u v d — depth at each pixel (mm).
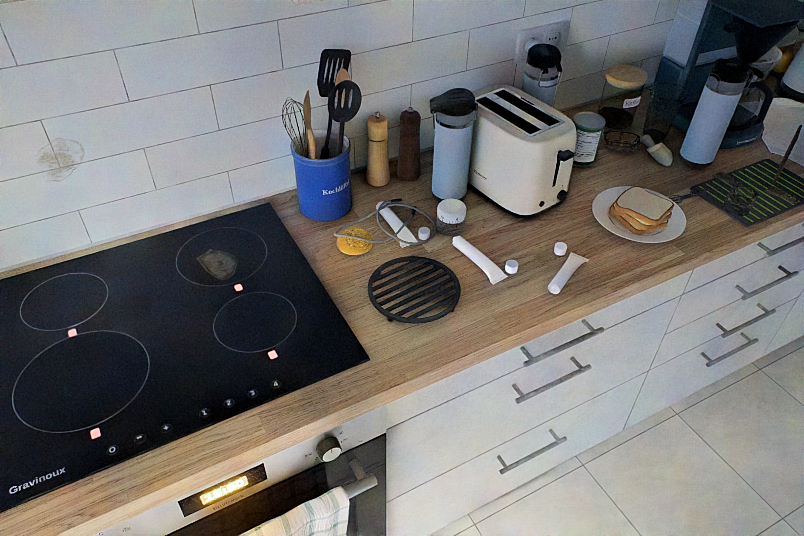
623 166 1596
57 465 971
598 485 1957
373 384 1096
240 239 1357
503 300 1249
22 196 1215
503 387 1378
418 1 1368
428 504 1560
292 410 1055
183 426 1023
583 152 1562
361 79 1416
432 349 1155
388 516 1490
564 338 1377
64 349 1133
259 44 1256
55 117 1157
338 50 1316
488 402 1387
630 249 1367
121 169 1275
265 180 1455
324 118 1431
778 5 1511
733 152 1651
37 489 943
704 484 1968
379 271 1279
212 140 1332
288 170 1469
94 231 1328
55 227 1283
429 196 1491
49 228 1278
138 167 1290
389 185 1520
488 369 1298
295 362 1120
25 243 1273
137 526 1003
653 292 1451
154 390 1072
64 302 1215
